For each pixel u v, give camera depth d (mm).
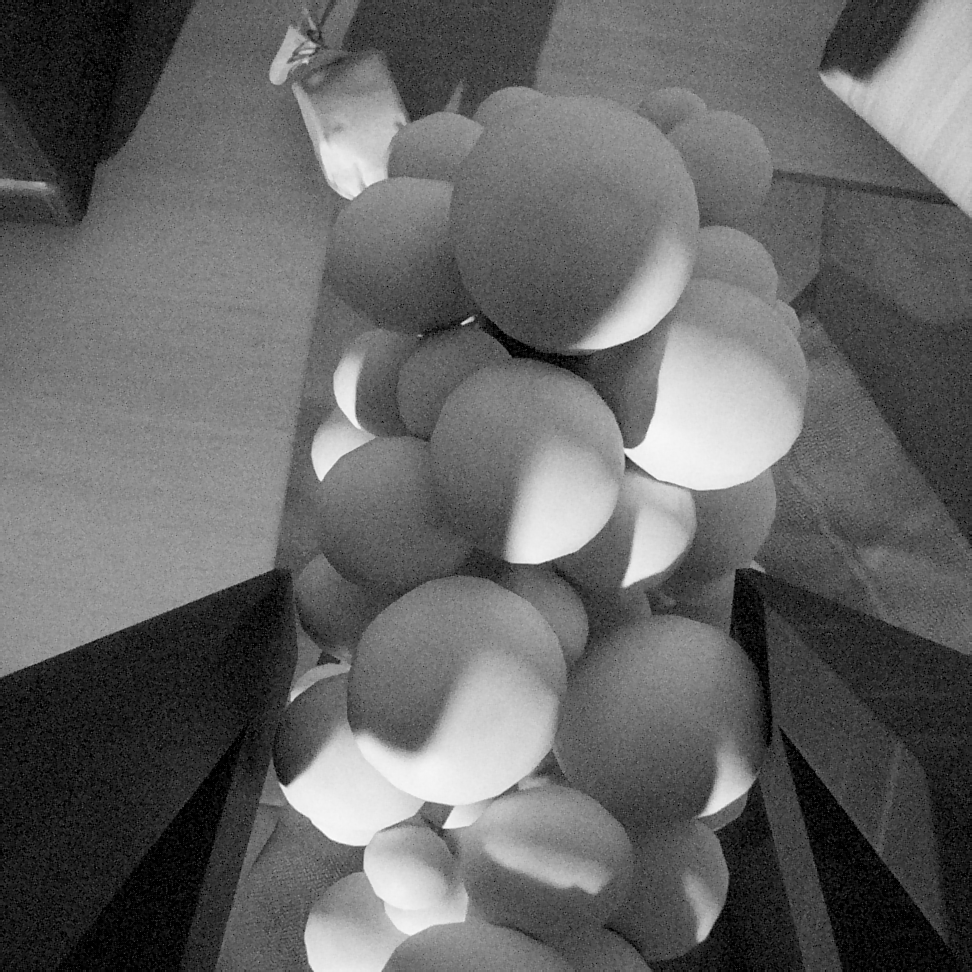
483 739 120
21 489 330
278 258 341
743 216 143
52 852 86
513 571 132
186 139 348
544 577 130
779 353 122
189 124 348
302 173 345
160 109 349
